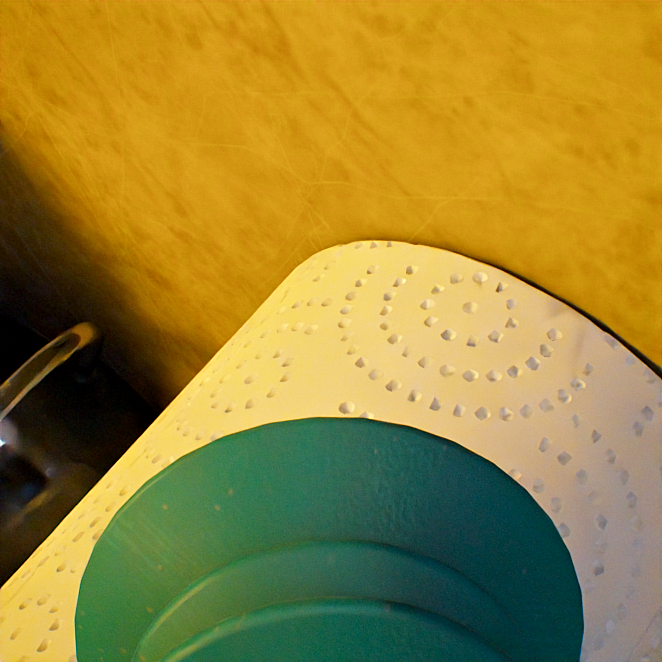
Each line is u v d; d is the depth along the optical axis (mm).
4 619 237
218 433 249
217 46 269
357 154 265
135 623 87
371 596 79
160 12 273
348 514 83
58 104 321
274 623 74
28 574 246
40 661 221
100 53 296
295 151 277
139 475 251
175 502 85
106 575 87
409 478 84
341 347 254
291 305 274
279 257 308
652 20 201
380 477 84
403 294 260
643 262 237
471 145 244
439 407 243
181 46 276
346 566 79
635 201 229
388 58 241
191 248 329
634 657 238
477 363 247
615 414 247
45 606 232
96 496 257
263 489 84
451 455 85
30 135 339
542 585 88
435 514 84
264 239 306
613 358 251
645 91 211
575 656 92
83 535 245
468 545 85
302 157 277
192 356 368
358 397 244
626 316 250
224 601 80
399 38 236
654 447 248
